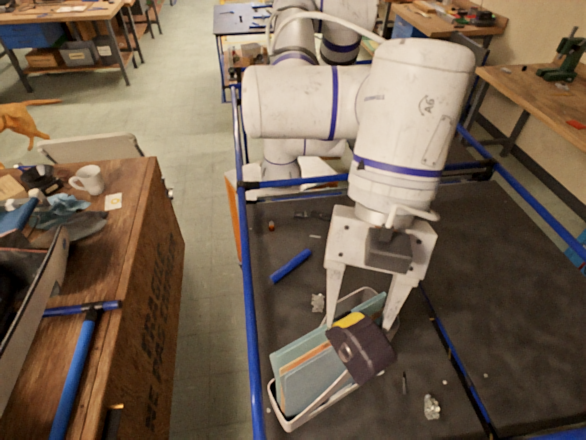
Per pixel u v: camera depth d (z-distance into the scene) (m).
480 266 1.060
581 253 1.005
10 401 0.869
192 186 2.746
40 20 3.489
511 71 2.374
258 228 1.183
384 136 0.339
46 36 3.658
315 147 1.406
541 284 1.011
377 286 1.010
